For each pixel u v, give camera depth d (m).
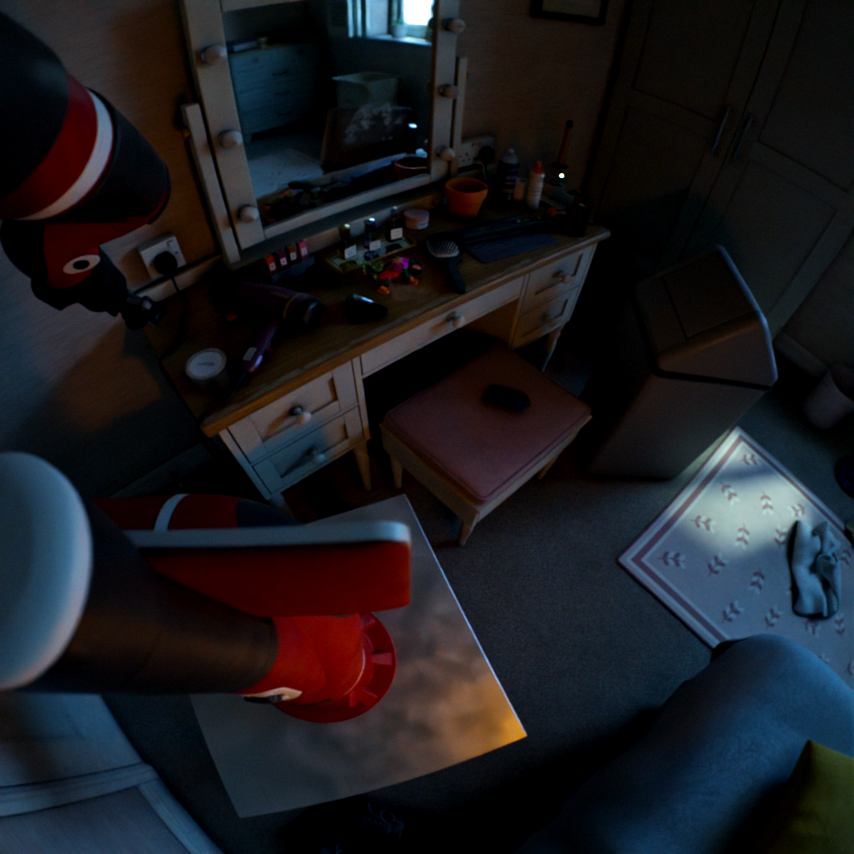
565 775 0.983
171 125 0.697
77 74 0.489
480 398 1.185
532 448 1.101
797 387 1.868
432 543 1.420
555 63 1.126
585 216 1.088
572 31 1.039
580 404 1.185
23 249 0.344
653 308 1.121
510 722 0.545
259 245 1.003
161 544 0.146
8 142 0.092
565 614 1.286
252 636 0.226
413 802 0.939
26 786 0.469
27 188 0.130
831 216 1.028
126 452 1.257
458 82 0.917
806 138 0.931
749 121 1.014
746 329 0.892
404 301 0.960
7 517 0.096
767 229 1.252
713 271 1.015
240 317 0.926
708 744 0.605
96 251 0.415
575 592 1.328
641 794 0.582
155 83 0.604
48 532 0.096
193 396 0.802
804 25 0.656
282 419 0.929
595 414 1.502
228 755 0.493
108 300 0.530
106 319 0.924
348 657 0.404
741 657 0.776
